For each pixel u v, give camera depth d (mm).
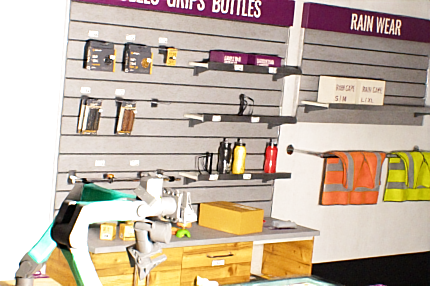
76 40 5062
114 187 5331
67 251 2750
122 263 4919
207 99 5677
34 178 5035
